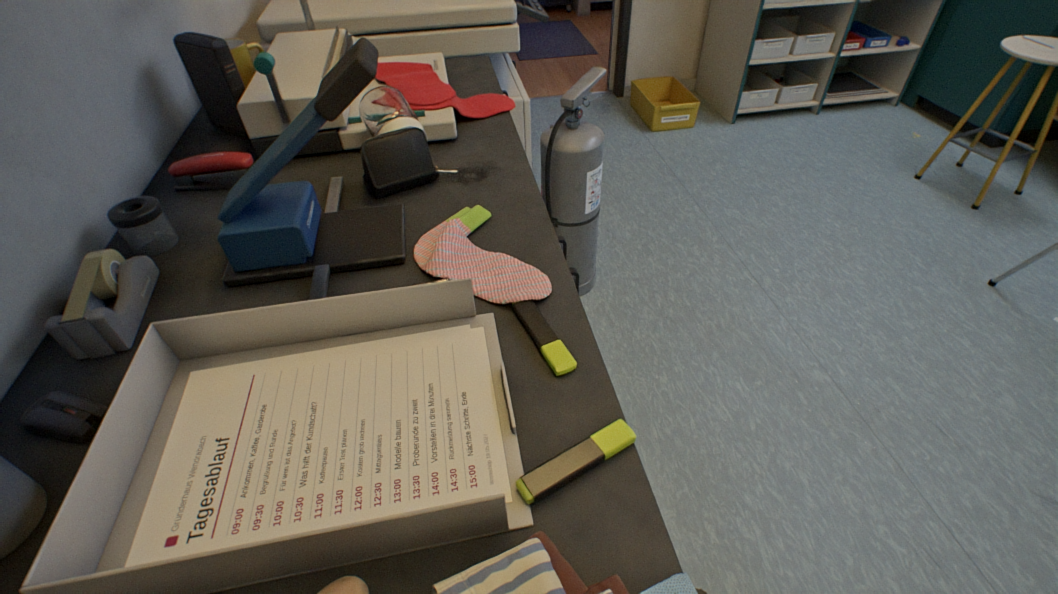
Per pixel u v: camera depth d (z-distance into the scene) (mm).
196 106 1066
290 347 578
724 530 1316
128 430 469
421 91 988
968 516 1331
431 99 956
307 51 1003
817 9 2943
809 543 1289
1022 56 2024
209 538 425
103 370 564
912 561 1254
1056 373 1659
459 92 1112
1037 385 1626
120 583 363
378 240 701
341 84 547
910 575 1232
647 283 2008
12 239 582
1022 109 2601
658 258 2119
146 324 614
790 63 3233
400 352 569
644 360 1727
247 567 383
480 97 1077
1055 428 1514
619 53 3151
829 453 1467
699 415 1567
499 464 469
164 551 418
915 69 3055
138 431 482
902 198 2412
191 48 879
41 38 670
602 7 4754
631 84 3134
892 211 2336
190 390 536
